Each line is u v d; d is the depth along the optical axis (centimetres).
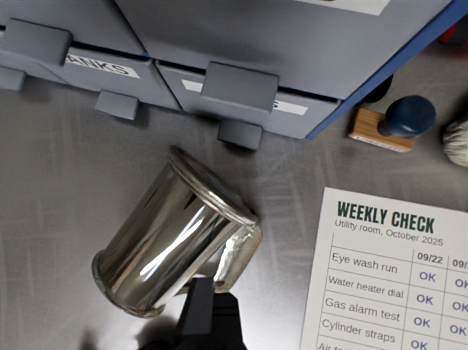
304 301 28.0
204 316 5.9
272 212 29.1
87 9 14.3
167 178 21.7
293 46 12.8
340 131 29.4
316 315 27.6
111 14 14.2
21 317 30.1
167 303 29.0
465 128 25.0
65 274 30.2
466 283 26.8
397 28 10.1
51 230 30.8
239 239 26.6
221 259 27.1
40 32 17.3
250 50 14.1
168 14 12.9
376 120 27.4
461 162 26.3
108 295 21.6
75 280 30.0
